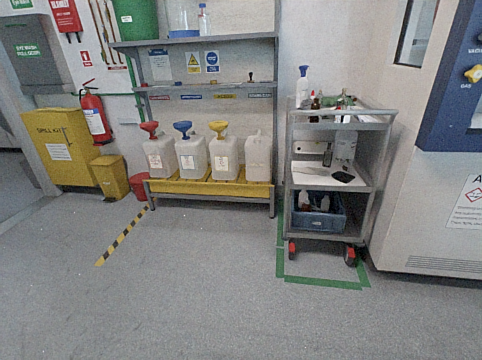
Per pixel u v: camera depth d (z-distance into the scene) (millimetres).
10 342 1127
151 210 2004
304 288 1295
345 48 1506
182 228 1786
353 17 1426
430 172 968
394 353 1006
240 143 1914
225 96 1758
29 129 1974
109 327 1165
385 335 1069
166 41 1393
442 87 788
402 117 1043
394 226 1114
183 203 2078
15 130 2007
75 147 1980
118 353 1061
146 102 1867
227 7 1497
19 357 1068
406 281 1301
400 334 1070
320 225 1390
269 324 1138
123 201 2157
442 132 834
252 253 1534
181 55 1677
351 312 1168
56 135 1956
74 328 1169
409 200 1040
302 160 1519
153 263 1504
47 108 1967
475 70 710
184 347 1069
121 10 1370
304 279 1344
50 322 1202
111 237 1739
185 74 1734
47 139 1991
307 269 1403
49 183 2233
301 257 1485
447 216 1045
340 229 1373
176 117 1903
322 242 1587
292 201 1469
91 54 1798
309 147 1616
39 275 1468
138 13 1381
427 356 991
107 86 1896
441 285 1269
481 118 799
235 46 1593
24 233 1831
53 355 1068
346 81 1592
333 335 1080
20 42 1740
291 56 1578
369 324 1114
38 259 1586
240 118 1818
